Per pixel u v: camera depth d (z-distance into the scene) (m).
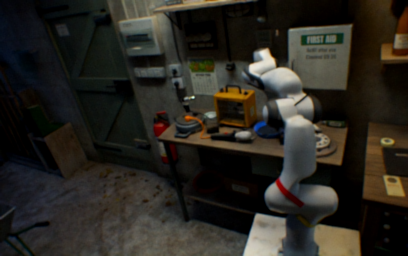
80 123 3.175
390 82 1.491
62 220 2.658
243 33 1.741
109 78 2.557
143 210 2.578
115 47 2.350
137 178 3.012
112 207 2.688
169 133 1.960
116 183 3.001
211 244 2.128
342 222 2.079
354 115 1.671
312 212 0.999
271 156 1.549
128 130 2.848
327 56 1.448
